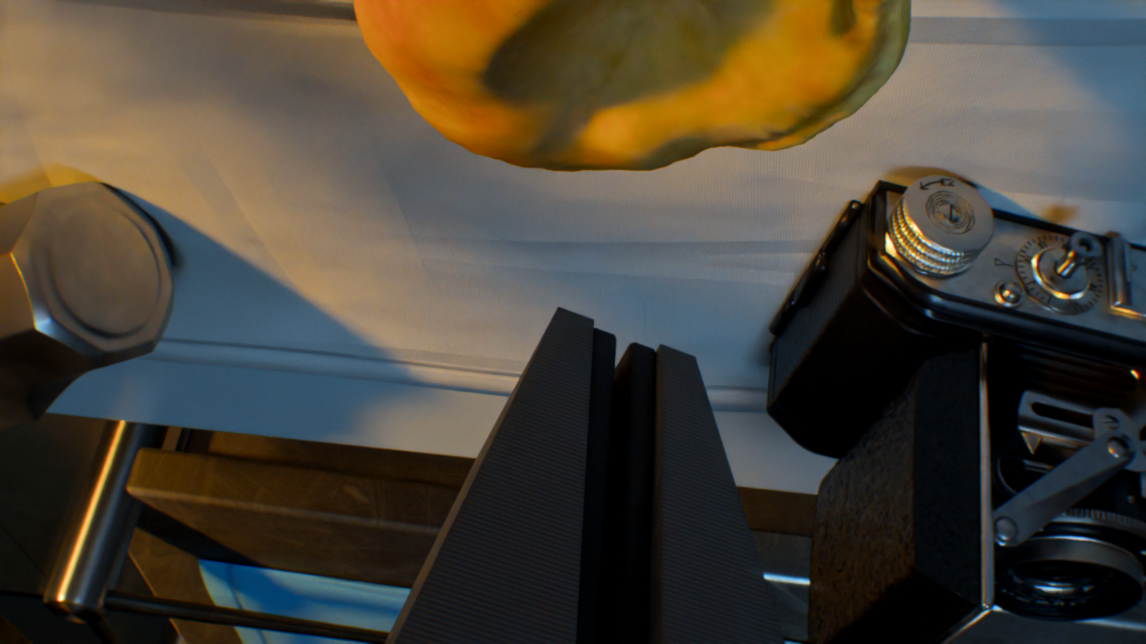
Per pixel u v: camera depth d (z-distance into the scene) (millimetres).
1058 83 288
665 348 101
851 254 324
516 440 88
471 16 168
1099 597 327
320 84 321
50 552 3031
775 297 364
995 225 320
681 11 187
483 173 339
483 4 167
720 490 92
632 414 95
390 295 389
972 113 298
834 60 178
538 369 94
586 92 190
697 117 193
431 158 337
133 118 341
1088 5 270
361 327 405
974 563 284
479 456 101
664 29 189
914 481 290
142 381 454
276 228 370
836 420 349
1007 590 331
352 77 317
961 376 306
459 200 349
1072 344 310
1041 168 309
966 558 284
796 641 555
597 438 92
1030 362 324
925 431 297
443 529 95
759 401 407
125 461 534
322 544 543
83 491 531
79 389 465
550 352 95
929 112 300
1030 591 331
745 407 411
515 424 89
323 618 595
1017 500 295
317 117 330
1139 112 291
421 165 340
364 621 591
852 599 310
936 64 288
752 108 190
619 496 90
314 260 380
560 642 77
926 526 285
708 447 95
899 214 306
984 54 284
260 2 302
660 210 341
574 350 97
